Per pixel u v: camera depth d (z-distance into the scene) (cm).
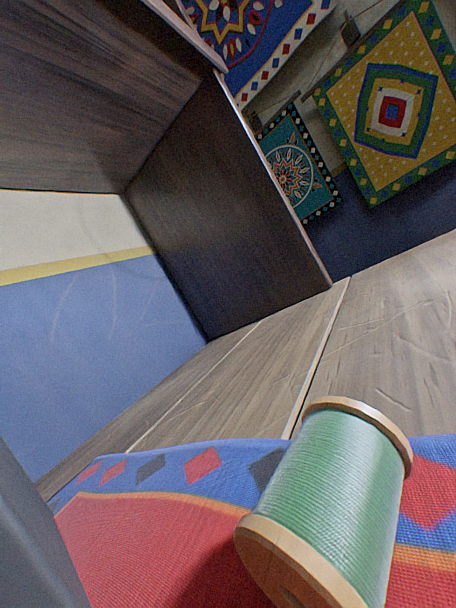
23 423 29.6
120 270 47.6
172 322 52.1
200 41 33.1
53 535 10.8
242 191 41.4
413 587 5.3
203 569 8.2
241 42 79.0
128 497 14.6
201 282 52.6
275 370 20.8
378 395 11.5
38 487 25.5
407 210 76.3
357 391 12.6
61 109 31.2
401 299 20.5
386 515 5.4
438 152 65.9
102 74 30.0
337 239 88.7
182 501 11.8
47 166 37.8
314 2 67.2
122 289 46.3
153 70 32.8
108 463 21.0
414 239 77.9
